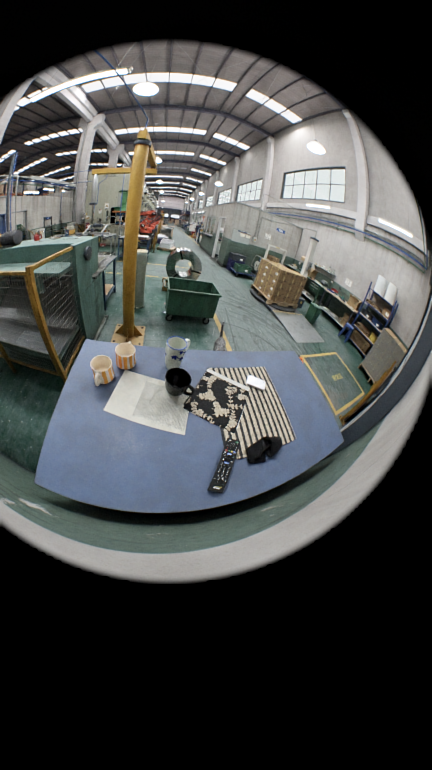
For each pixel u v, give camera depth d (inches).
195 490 11.62
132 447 16.05
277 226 216.25
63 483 9.27
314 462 11.36
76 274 56.66
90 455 13.81
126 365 25.92
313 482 7.86
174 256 136.55
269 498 11.04
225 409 21.89
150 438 17.52
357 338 101.63
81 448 14.25
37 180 155.79
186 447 16.86
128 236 62.03
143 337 91.15
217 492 11.12
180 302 99.55
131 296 76.89
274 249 237.80
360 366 76.65
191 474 13.57
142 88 48.36
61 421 16.52
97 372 21.69
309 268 148.37
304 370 29.78
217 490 11.05
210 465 14.62
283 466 12.73
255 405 22.60
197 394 24.23
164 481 12.59
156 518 11.25
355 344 102.95
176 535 5.23
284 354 34.44
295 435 16.84
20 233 54.51
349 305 121.24
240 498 9.93
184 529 6.73
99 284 84.98
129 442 16.58
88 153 238.33
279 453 14.79
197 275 146.00
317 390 24.39
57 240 60.27
